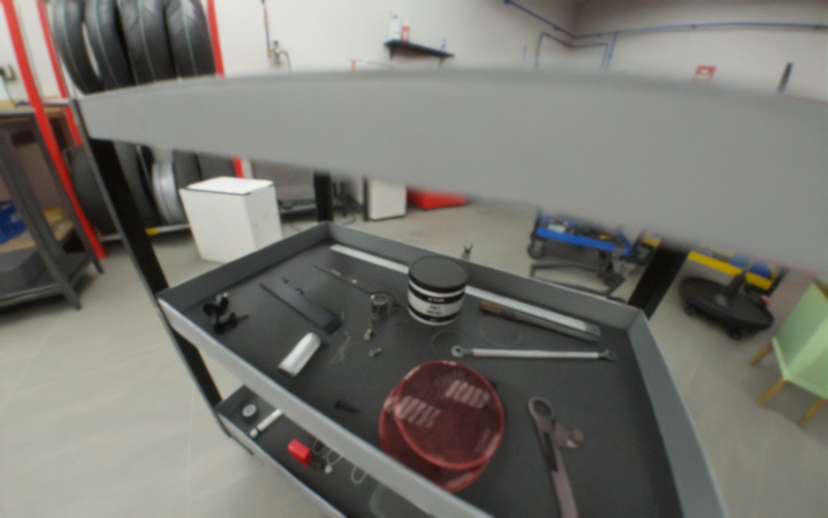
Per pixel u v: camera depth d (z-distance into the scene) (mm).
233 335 393
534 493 237
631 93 62
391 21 2239
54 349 866
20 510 458
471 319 464
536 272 1656
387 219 2344
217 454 653
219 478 605
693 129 59
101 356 872
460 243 1980
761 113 51
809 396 848
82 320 1012
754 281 1301
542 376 362
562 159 76
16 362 789
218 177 1565
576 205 79
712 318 1311
